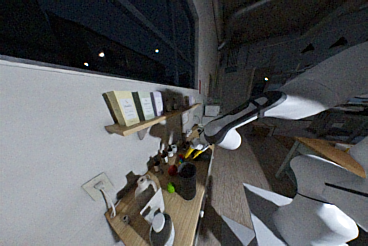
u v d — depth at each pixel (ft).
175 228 1.114
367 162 0.619
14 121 0.655
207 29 4.975
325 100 0.558
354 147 0.703
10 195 0.676
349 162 2.093
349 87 0.502
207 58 5.858
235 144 1.002
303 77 0.631
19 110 0.666
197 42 3.988
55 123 0.818
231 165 5.018
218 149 6.534
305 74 0.634
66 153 0.901
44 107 0.757
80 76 0.919
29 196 0.747
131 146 1.565
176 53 2.817
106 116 1.170
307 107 0.602
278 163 5.007
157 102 1.568
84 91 0.959
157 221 0.844
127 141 1.485
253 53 12.488
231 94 14.852
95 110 1.062
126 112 1.072
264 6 5.388
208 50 5.824
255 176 4.292
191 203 1.365
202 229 2.674
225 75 14.215
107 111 1.173
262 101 0.689
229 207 3.164
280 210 1.260
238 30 10.062
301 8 7.725
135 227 1.138
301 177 0.959
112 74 1.336
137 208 1.334
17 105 0.657
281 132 8.795
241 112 0.771
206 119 6.464
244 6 5.598
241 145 6.905
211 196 3.532
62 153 0.877
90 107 1.019
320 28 9.394
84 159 1.029
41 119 0.752
